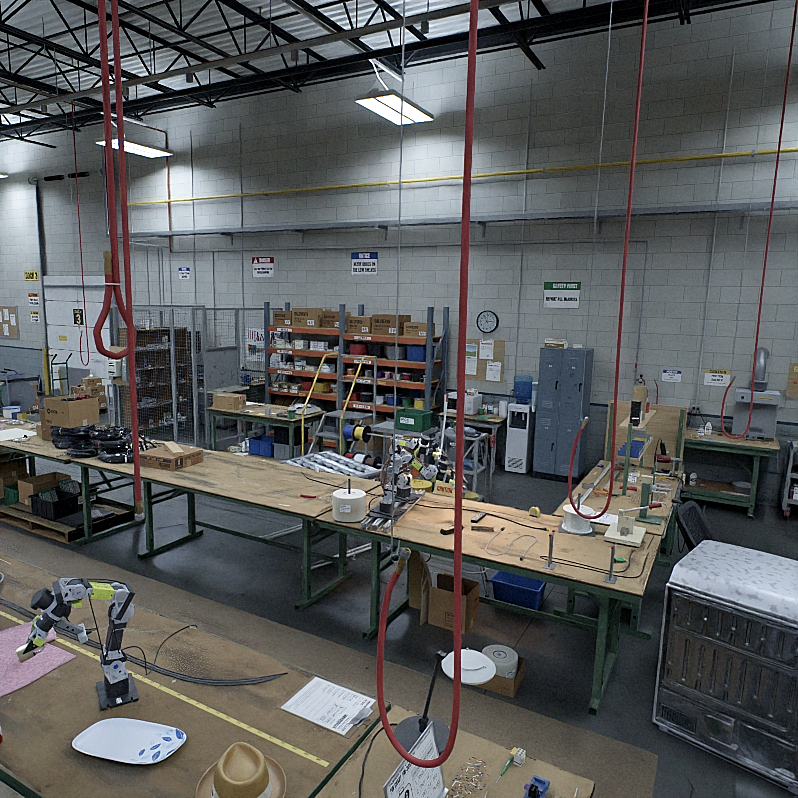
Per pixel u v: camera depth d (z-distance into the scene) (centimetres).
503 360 887.9
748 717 311.8
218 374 955.2
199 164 1122.3
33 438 627.4
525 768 198.0
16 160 1386.4
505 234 863.2
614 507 460.2
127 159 1212.0
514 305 870.6
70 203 1314.7
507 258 866.4
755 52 695.1
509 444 861.2
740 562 340.3
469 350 911.4
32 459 716.7
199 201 1134.4
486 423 850.8
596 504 466.1
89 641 263.4
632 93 761.4
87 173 1250.1
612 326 809.9
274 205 1052.1
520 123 832.6
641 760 321.6
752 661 307.7
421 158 909.3
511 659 380.2
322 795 185.3
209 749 203.1
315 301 1037.4
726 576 322.0
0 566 334.5
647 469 569.8
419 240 928.7
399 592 501.6
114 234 182.2
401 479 451.8
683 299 764.6
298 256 1042.0
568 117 801.7
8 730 209.6
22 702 224.1
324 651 414.2
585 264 816.0
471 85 123.8
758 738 310.2
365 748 205.2
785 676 298.2
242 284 1108.4
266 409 784.1
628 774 311.8
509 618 464.3
